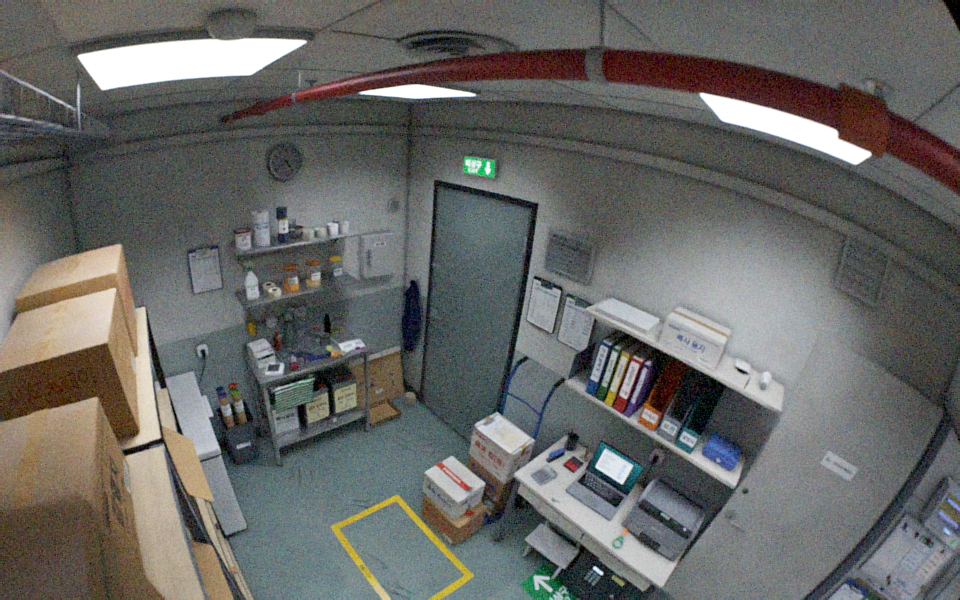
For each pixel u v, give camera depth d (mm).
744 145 1133
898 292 591
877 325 708
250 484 2796
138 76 873
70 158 1687
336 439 3338
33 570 226
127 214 2071
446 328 3254
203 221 2399
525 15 576
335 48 976
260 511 2573
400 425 3538
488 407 3019
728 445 1342
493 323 2786
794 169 956
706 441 1494
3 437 479
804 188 938
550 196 2137
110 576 300
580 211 1995
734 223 1281
